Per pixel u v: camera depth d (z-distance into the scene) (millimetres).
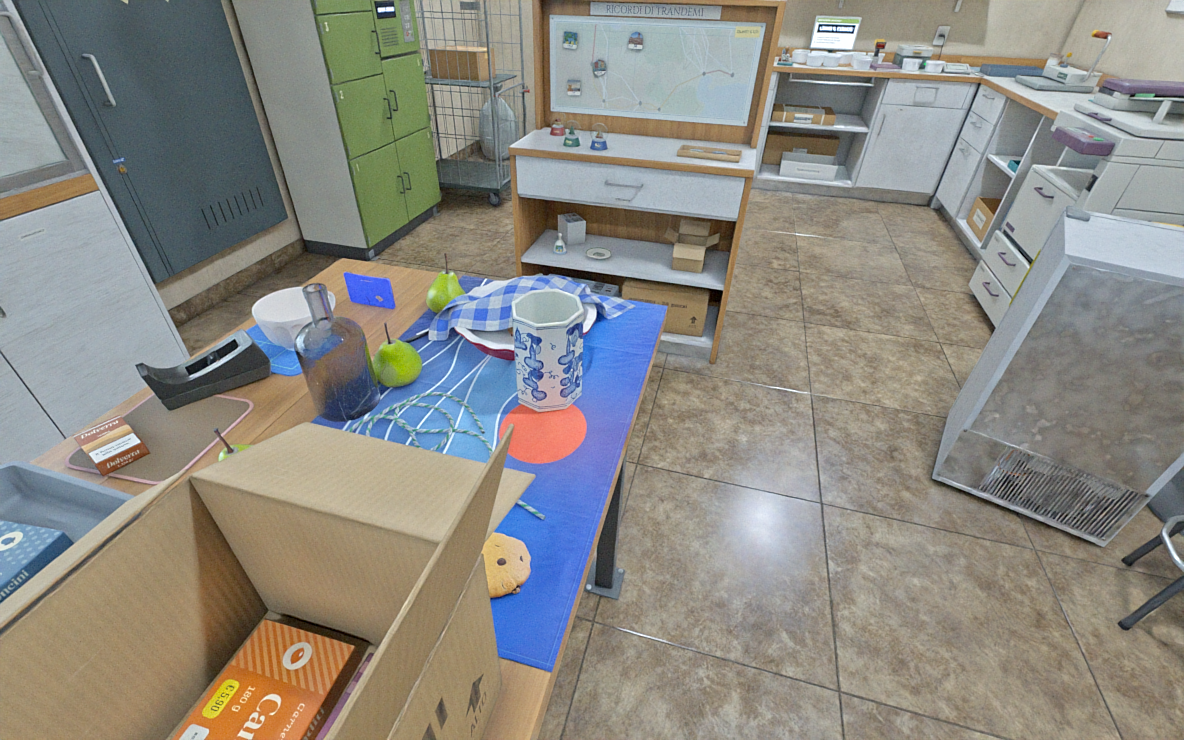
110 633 393
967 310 2901
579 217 2539
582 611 1492
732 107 2163
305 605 518
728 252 2502
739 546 1672
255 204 2818
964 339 2664
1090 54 3567
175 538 431
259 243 3013
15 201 1542
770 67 2008
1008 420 1660
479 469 495
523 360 772
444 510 424
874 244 3605
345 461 481
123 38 2097
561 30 2175
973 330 2735
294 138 2913
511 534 636
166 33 2245
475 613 386
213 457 729
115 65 2087
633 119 2294
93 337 1803
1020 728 1276
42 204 1604
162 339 2034
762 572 1600
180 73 2329
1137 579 1602
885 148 4043
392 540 401
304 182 3057
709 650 1412
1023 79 3407
